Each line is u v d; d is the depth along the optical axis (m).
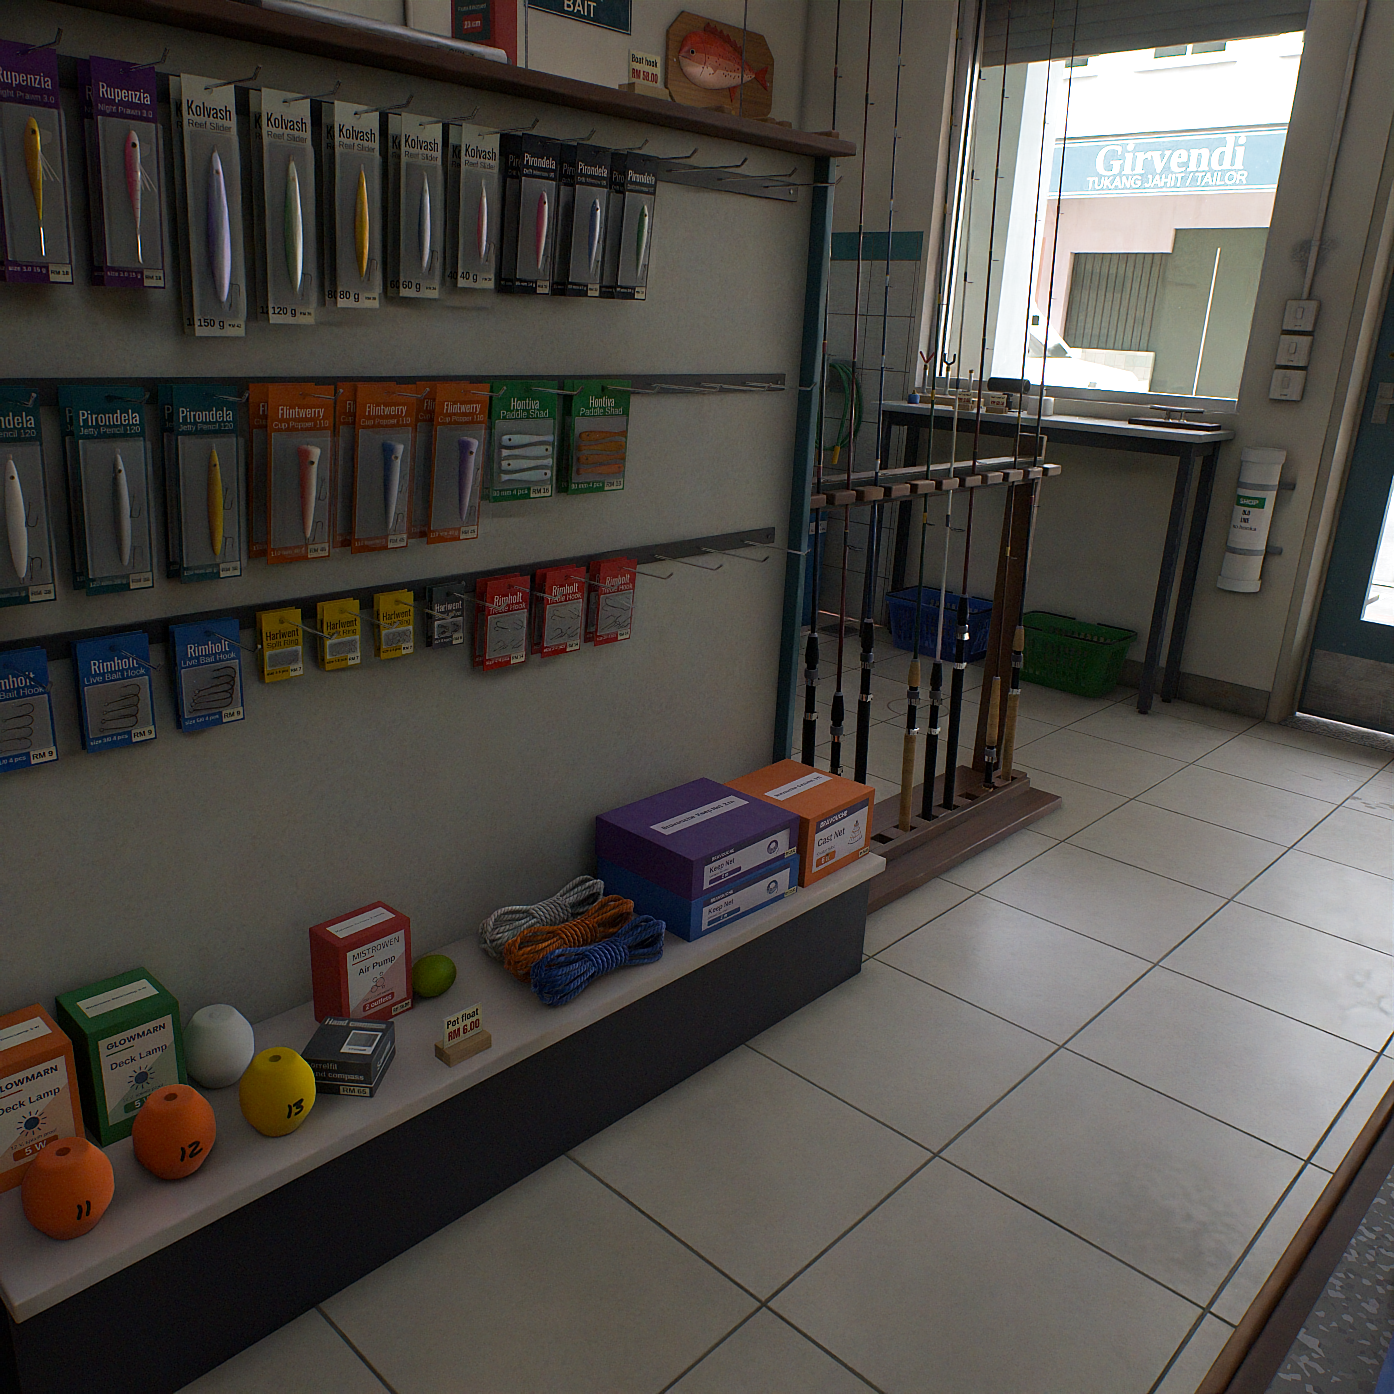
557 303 1.634
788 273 1.966
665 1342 1.409
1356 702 3.761
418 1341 1.394
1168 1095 1.910
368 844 1.629
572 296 1.596
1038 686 4.071
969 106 4.189
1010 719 3.005
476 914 1.810
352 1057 1.422
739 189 1.823
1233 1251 1.590
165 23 1.188
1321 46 3.334
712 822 1.908
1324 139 3.374
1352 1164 0.431
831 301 4.634
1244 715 3.848
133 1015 1.315
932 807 2.788
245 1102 1.328
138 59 1.181
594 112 1.601
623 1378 1.359
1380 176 3.303
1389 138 3.270
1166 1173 1.732
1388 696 3.694
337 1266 1.445
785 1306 1.468
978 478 2.599
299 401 1.313
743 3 4.209
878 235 4.432
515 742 1.781
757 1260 1.537
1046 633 3.982
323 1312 1.430
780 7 4.345
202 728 1.371
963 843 2.734
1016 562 2.972
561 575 1.697
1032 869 2.687
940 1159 1.739
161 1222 1.223
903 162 4.301
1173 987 2.227
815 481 2.247
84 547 1.211
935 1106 1.857
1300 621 3.698
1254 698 3.815
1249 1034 2.088
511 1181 1.643
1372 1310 0.325
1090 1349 1.426
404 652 1.551
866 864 2.105
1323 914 2.539
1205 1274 1.549
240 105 1.255
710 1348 1.405
